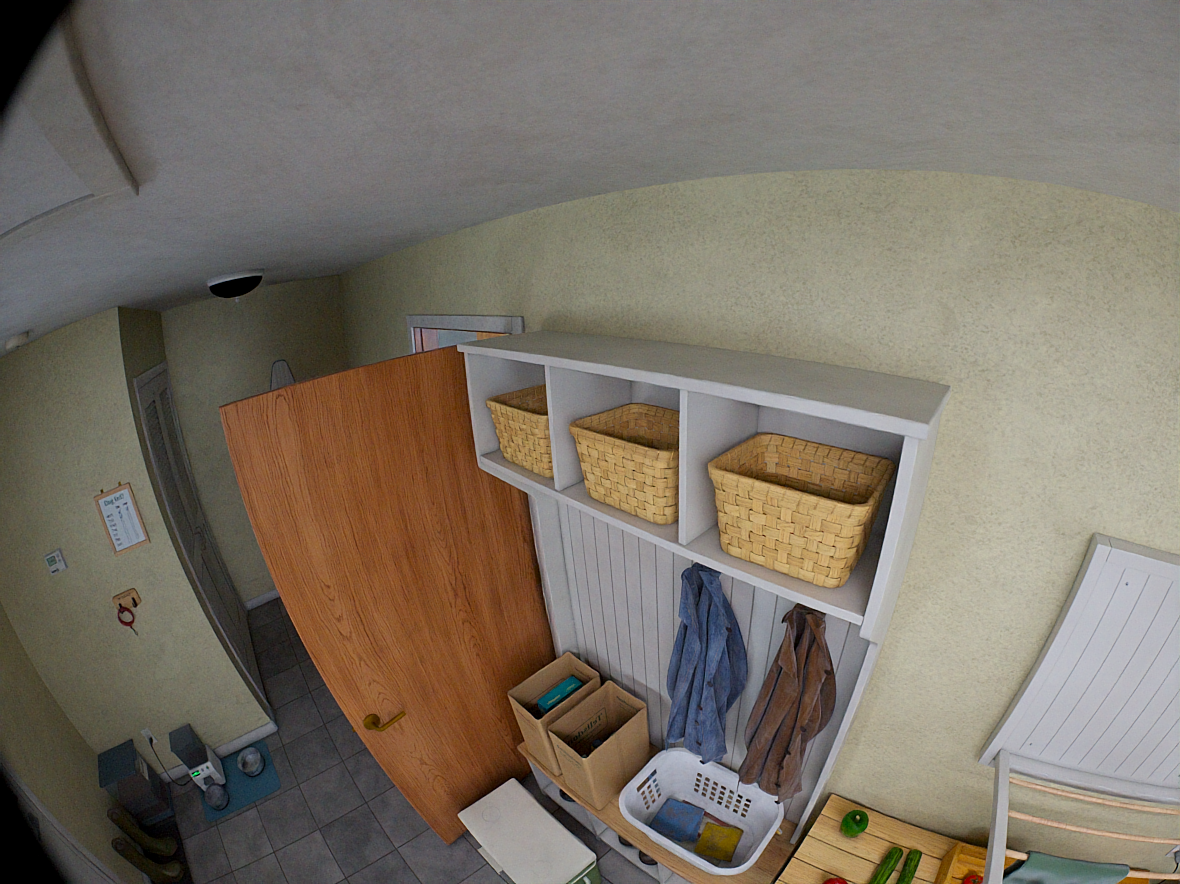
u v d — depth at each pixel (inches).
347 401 39.48
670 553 50.14
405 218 43.23
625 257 43.51
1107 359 21.94
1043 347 24.63
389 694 46.74
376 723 44.23
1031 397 25.99
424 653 51.85
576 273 48.14
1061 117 11.90
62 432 25.34
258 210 22.86
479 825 50.89
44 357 19.53
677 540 34.54
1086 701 25.92
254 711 61.61
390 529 46.28
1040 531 27.44
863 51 11.66
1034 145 15.95
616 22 10.72
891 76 13.20
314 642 37.54
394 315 84.43
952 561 32.32
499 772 66.29
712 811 54.40
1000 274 25.11
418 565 50.30
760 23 10.71
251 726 60.32
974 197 24.48
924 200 26.61
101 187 5.74
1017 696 29.81
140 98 3.90
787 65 13.73
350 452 40.66
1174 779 19.11
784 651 35.52
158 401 58.09
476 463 56.60
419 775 50.58
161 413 59.55
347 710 40.90
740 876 44.15
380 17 7.47
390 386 43.80
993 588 30.57
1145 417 20.92
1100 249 20.24
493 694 64.07
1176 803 17.55
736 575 31.27
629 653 61.38
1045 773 27.62
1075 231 20.97
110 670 31.09
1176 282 17.23
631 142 25.14
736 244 36.26
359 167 21.36
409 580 49.24
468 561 57.52
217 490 89.63
